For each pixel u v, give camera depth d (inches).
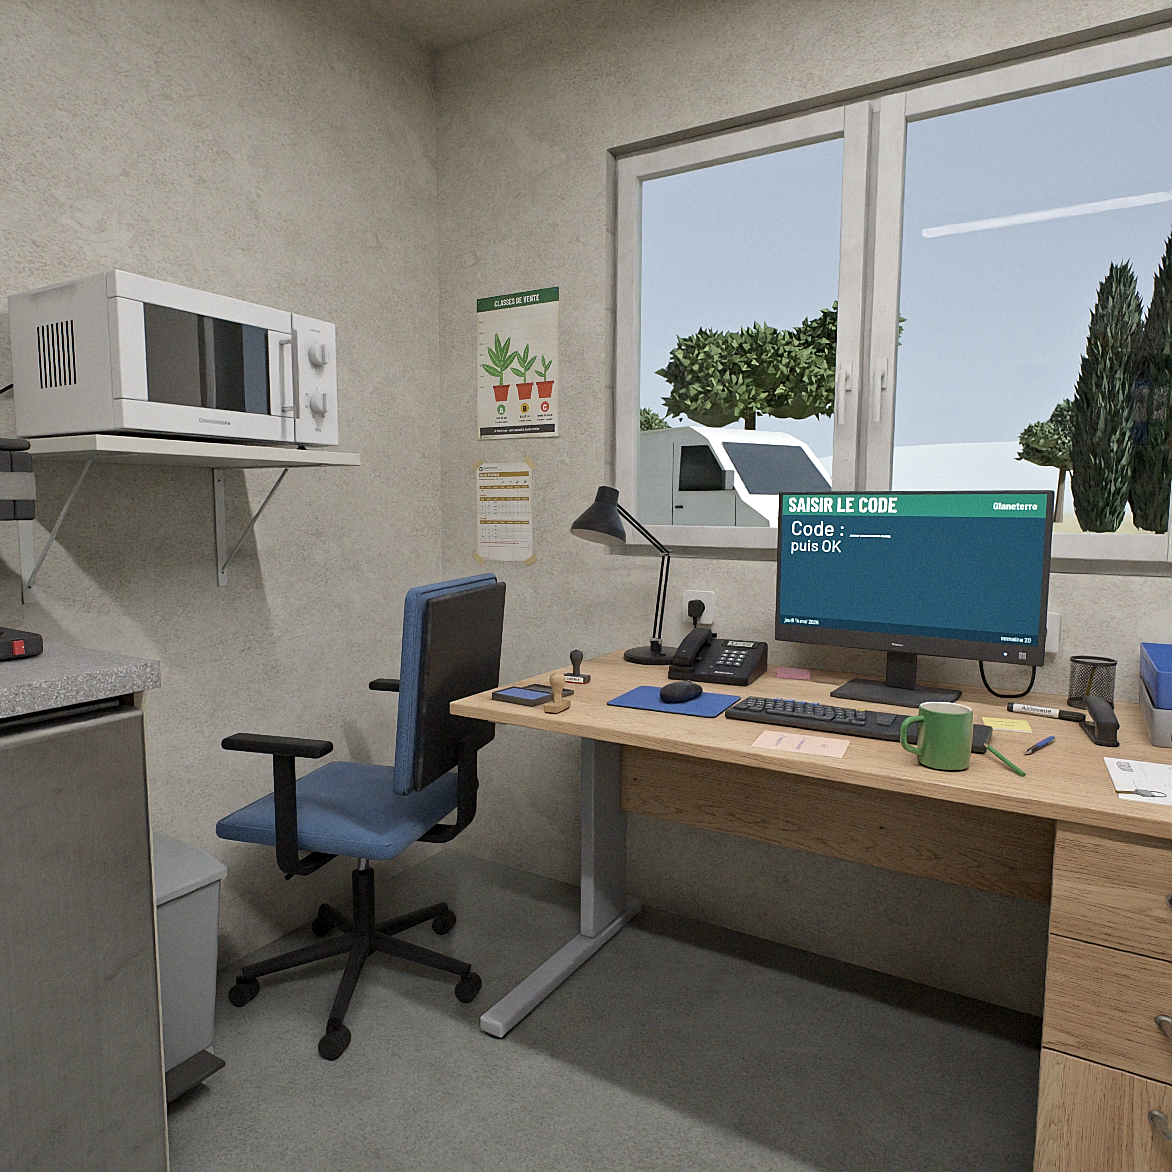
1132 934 43.43
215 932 64.29
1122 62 63.83
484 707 64.03
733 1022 71.46
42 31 61.46
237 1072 64.85
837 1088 63.42
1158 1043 43.25
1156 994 43.11
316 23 82.59
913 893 77.17
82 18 63.79
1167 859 42.35
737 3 78.54
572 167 89.20
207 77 72.92
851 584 69.51
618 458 89.52
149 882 47.68
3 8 59.21
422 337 98.24
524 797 99.97
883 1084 63.89
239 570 78.55
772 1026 70.94
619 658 84.85
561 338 91.75
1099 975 44.39
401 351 95.38
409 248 95.54
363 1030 70.11
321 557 86.99
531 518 95.87
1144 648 62.59
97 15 64.72
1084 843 44.22
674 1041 68.89
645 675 76.42
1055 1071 45.91
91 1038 45.26
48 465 63.52
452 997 74.87
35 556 63.09
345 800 73.64
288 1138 58.14
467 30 92.61
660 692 65.36
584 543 92.49
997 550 63.06
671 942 84.50
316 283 84.41
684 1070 65.35
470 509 100.47
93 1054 45.40
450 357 100.06
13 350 59.34
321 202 84.37
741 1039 69.19
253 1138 58.12
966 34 68.93
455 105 96.48
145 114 68.40
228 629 77.89
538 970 76.51
